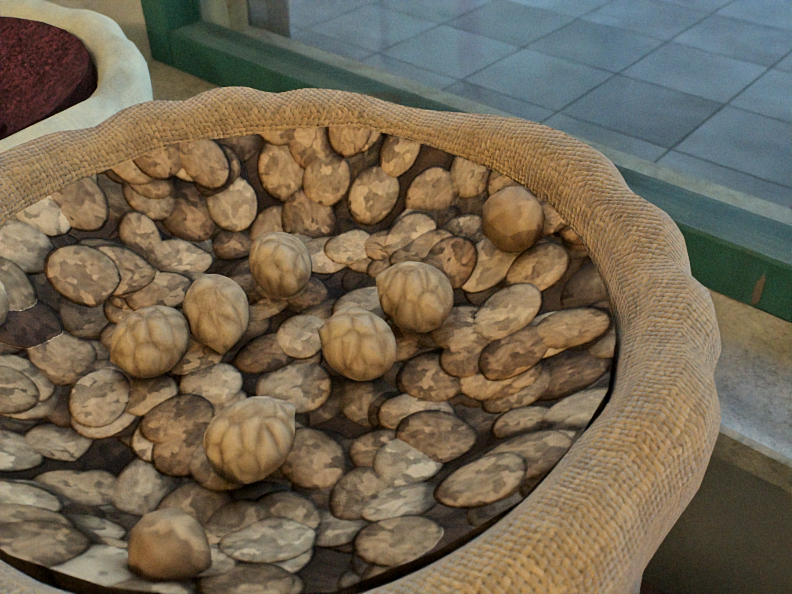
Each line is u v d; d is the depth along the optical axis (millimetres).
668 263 352
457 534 268
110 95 595
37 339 390
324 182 486
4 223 420
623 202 391
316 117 499
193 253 461
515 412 345
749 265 637
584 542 243
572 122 1936
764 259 626
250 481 320
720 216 671
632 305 347
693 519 671
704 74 2146
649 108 1990
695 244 660
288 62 942
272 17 1256
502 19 2496
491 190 453
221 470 315
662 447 271
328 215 480
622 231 379
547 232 418
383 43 2353
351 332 357
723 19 2468
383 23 2483
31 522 281
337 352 359
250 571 268
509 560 236
